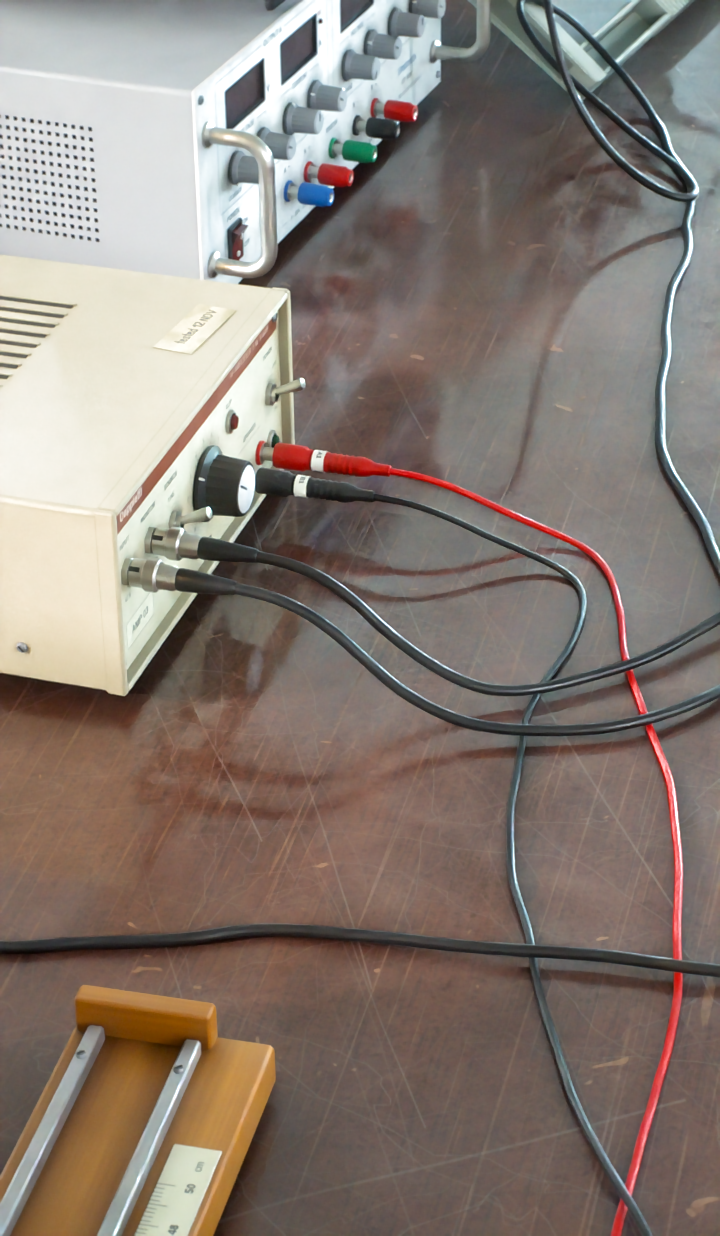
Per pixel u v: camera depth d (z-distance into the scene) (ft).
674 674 4.181
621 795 3.924
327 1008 3.544
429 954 3.633
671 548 4.489
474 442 4.792
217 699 4.136
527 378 4.989
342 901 3.728
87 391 4.248
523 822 3.873
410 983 3.584
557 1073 3.437
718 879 3.761
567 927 3.678
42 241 5.198
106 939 3.640
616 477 4.685
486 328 5.158
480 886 3.753
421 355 5.069
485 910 3.709
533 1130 3.352
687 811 3.891
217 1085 3.311
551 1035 3.481
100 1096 3.297
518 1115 3.374
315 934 3.655
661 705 4.112
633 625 4.297
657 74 6.215
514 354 5.069
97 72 5.012
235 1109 3.276
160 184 5.044
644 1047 3.476
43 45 5.128
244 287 4.549
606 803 3.909
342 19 5.526
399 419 4.864
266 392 4.558
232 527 4.479
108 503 3.961
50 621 4.062
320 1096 3.406
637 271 5.358
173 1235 3.100
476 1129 3.354
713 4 6.587
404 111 5.718
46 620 4.063
